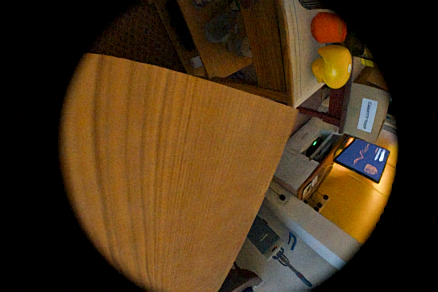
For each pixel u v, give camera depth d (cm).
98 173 10.5
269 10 23.9
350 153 137.0
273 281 115.9
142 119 11.1
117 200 12.3
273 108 19.5
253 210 28.4
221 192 20.3
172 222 17.3
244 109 16.7
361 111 55.4
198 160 15.8
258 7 25.0
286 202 134.0
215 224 22.8
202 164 16.4
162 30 68.3
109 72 8.6
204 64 57.8
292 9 22.3
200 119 14.0
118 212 12.7
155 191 14.3
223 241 26.8
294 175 139.5
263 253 113.2
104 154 10.4
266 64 32.9
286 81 31.0
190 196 17.3
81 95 8.1
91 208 11.0
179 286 25.5
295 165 147.1
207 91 13.3
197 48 53.7
